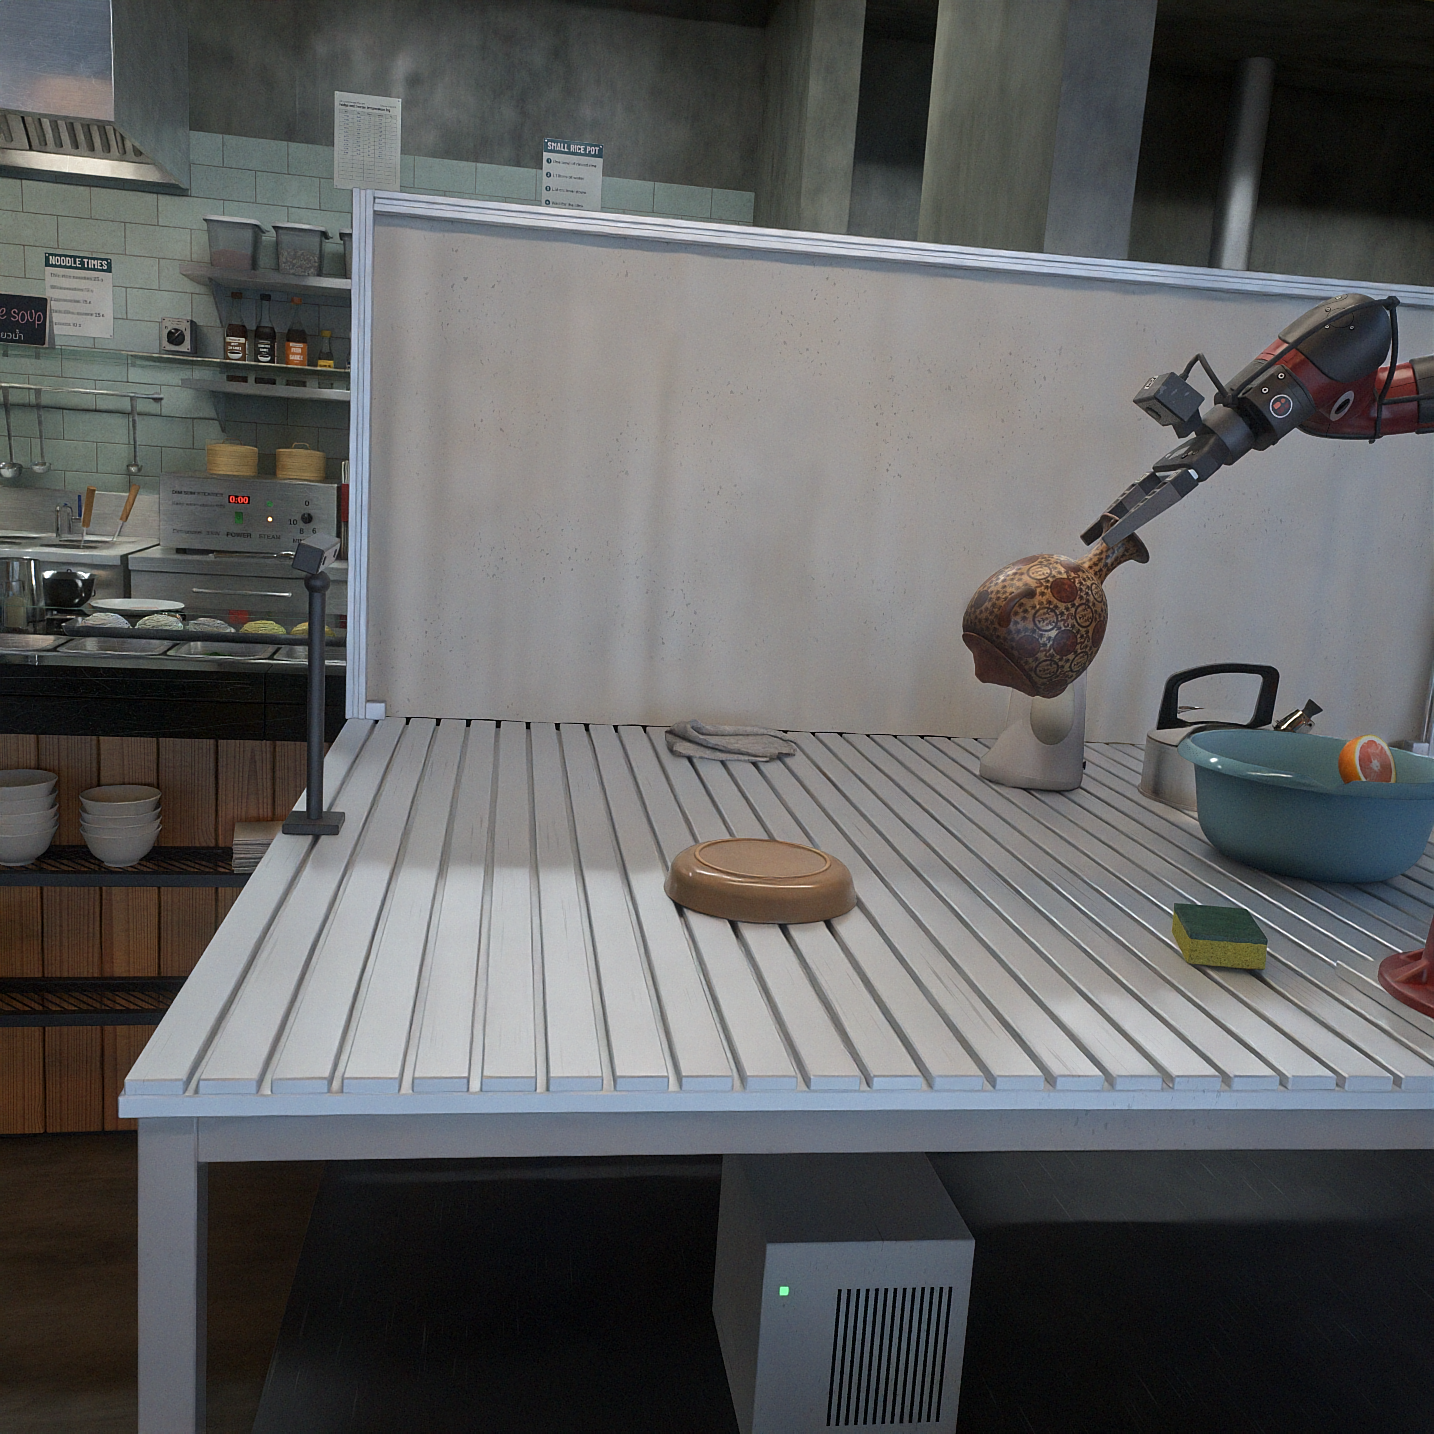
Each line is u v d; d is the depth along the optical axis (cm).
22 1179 238.6
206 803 243.9
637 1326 171.3
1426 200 584.8
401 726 214.2
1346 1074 108.1
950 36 285.6
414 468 214.8
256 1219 230.7
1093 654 145.7
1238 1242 200.2
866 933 132.8
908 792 193.3
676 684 227.6
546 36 461.8
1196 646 240.0
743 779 193.8
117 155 436.4
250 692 222.9
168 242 453.7
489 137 464.6
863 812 180.3
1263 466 234.7
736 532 223.9
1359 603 242.8
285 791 246.0
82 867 242.4
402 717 227.9
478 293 211.2
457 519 217.1
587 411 217.2
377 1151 98.3
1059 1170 217.1
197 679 221.1
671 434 219.3
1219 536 236.4
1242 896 153.7
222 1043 100.1
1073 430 229.2
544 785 182.6
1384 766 172.8
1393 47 509.9
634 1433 152.8
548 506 218.6
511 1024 106.5
